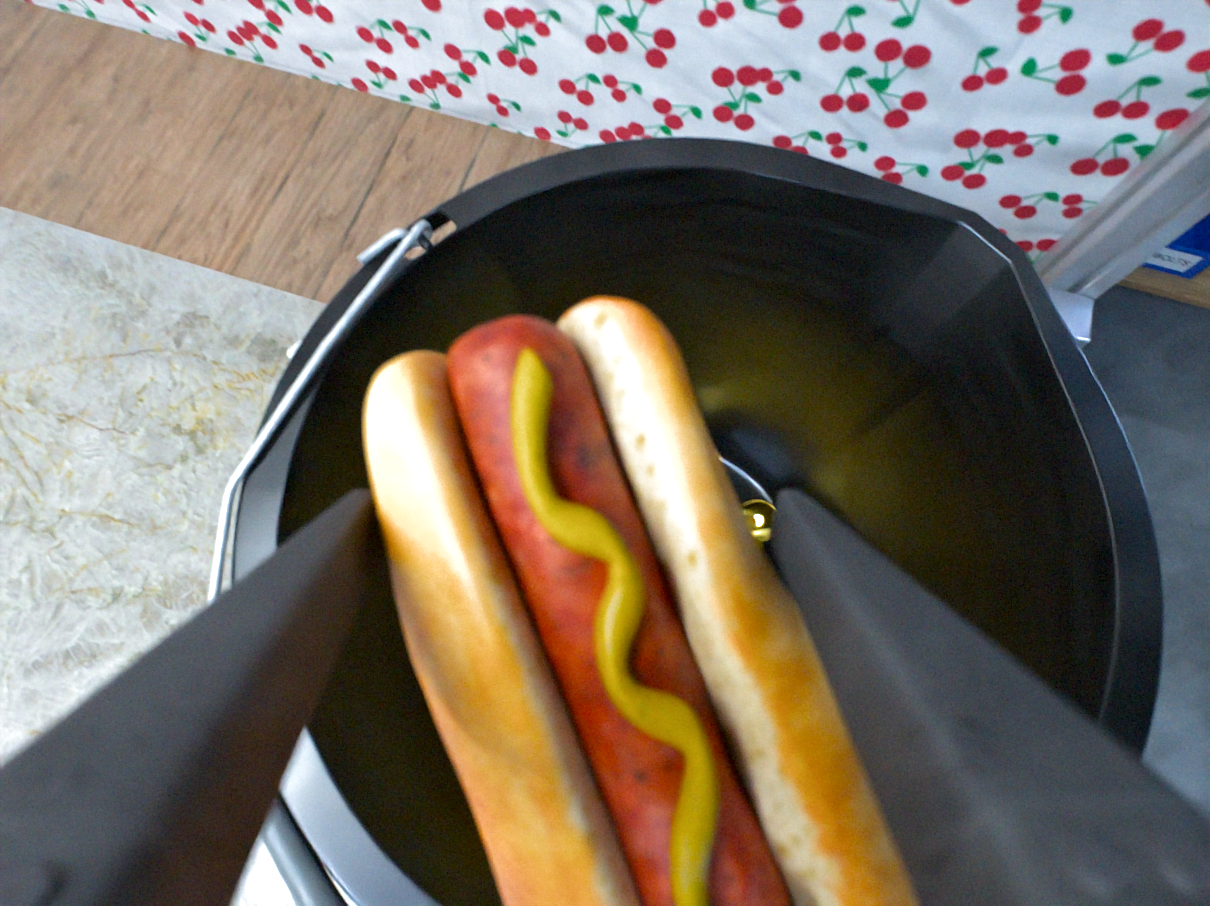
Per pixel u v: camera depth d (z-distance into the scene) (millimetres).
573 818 96
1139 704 229
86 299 575
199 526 516
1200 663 1177
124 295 576
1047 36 409
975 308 296
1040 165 491
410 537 102
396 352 300
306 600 87
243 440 537
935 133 494
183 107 640
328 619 93
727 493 108
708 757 96
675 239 334
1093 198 503
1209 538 1243
